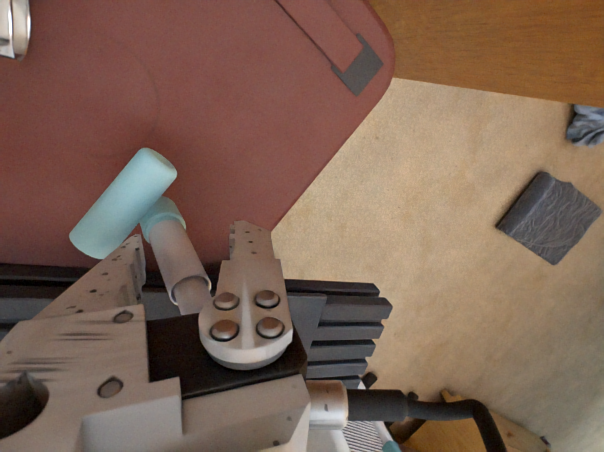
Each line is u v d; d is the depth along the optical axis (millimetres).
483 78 465
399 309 1349
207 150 249
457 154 1101
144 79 218
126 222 153
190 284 131
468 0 362
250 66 233
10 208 228
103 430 61
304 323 291
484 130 1091
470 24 392
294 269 1109
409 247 1218
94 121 220
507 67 409
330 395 82
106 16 199
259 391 74
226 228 281
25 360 71
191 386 72
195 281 133
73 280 246
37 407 73
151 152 150
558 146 1218
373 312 319
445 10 402
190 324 88
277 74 241
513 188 1243
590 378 2202
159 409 64
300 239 1065
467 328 1546
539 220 1338
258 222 288
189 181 255
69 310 95
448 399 1667
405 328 1413
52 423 60
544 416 2251
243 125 249
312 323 293
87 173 232
